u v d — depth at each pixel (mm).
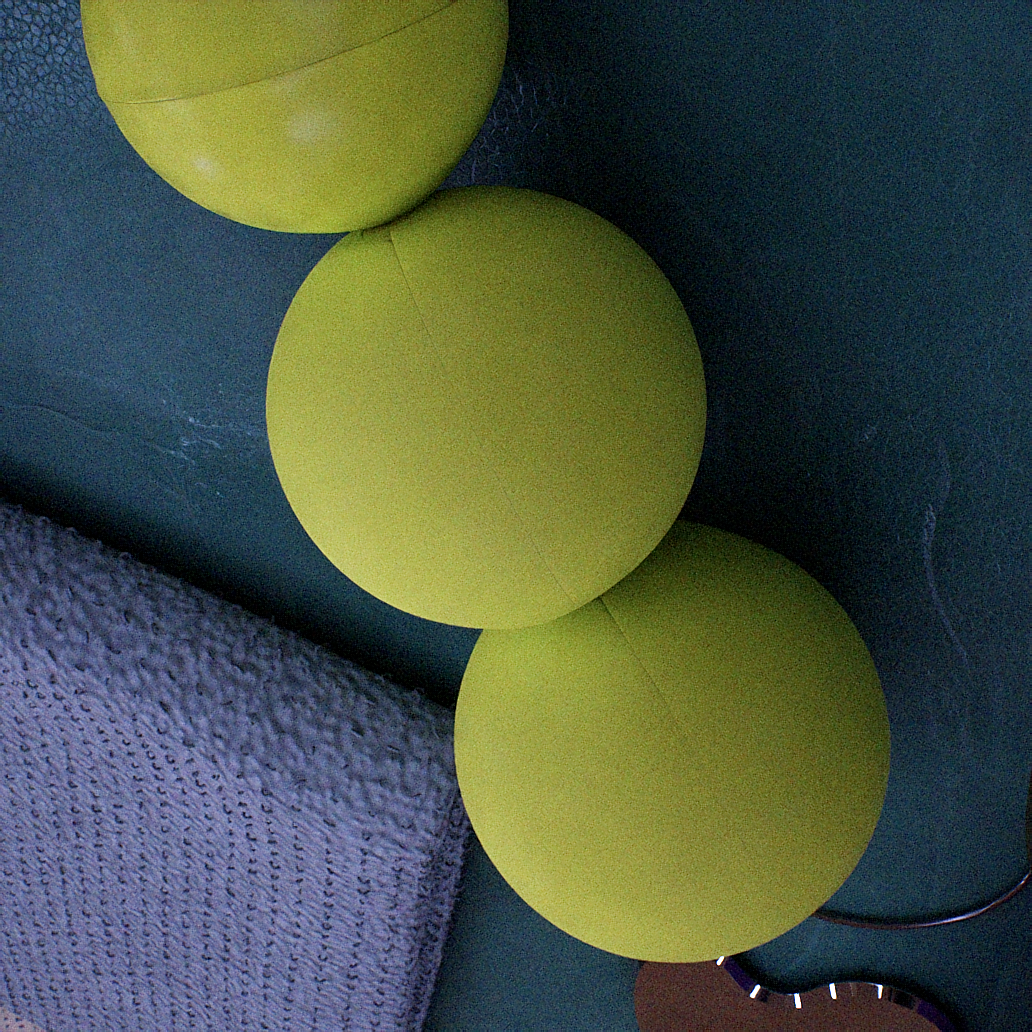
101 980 408
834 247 178
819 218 176
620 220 188
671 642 178
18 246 243
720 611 181
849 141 168
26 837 362
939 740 227
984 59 156
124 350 249
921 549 203
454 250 157
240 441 252
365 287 159
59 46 210
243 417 247
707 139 176
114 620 275
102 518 286
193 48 139
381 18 140
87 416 266
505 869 193
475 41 149
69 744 316
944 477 193
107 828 337
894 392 188
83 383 260
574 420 153
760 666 178
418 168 154
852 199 173
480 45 150
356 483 158
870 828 190
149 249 230
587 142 183
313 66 139
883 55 160
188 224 223
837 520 206
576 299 155
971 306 175
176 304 236
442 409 152
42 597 278
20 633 280
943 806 237
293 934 327
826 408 194
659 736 174
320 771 268
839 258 178
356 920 312
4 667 290
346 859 285
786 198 176
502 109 185
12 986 446
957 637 211
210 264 226
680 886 177
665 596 183
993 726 220
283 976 346
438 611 169
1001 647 209
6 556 280
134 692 275
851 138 168
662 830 175
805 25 161
